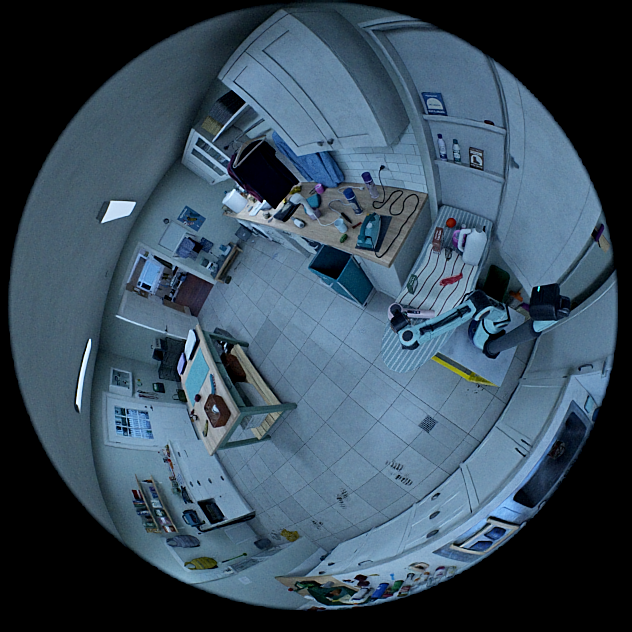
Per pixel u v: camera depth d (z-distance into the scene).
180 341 4.069
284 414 2.061
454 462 0.938
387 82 0.354
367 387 1.685
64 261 0.347
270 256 3.247
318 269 1.725
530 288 0.526
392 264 1.052
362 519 1.053
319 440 1.720
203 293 4.479
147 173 1.239
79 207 0.309
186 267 3.513
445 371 1.337
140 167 0.901
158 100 0.296
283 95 0.484
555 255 0.269
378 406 1.559
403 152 0.794
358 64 0.254
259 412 1.550
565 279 0.359
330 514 1.236
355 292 1.692
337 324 2.102
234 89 0.466
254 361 2.618
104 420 1.383
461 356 0.727
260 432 1.894
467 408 1.096
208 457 2.213
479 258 0.656
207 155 1.482
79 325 0.873
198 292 4.735
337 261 1.859
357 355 1.857
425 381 1.410
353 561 0.422
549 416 0.251
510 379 0.926
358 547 0.636
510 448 0.432
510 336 0.338
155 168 1.408
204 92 0.661
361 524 1.018
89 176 0.252
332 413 1.770
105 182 0.461
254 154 1.326
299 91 0.439
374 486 1.216
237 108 0.739
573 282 0.307
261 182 1.545
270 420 1.882
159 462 1.704
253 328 2.857
